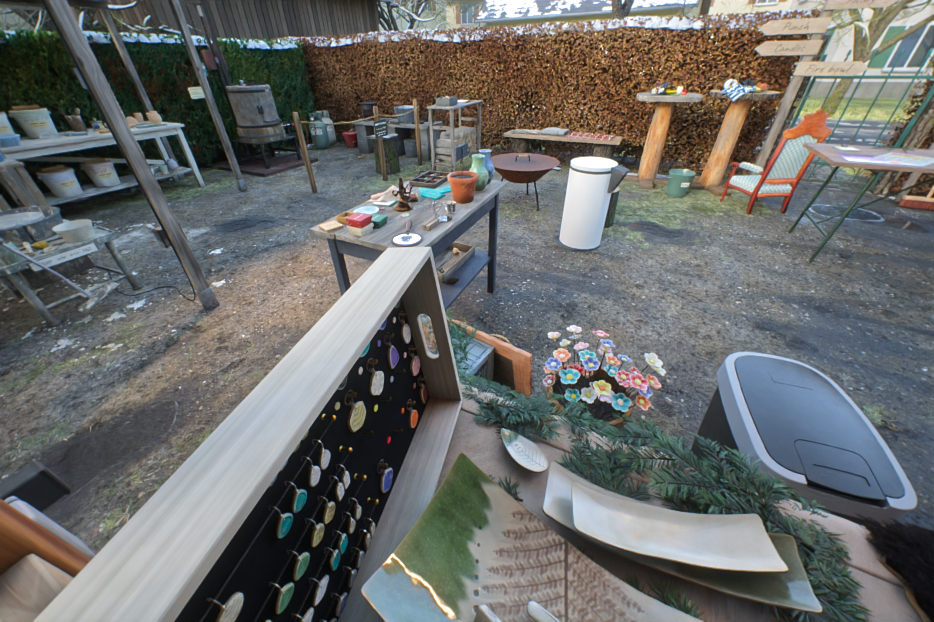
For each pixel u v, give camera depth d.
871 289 2.405
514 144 5.165
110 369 1.872
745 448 0.876
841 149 2.597
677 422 1.553
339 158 5.872
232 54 5.329
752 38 3.868
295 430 0.248
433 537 0.434
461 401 0.644
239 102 4.791
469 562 0.430
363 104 5.821
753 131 4.314
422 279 0.512
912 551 0.443
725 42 3.942
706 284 2.486
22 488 0.845
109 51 4.161
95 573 0.186
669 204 3.836
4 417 1.625
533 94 5.143
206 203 4.074
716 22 3.943
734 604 0.414
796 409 0.901
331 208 3.878
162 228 1.991
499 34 5.000
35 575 0.196
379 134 4.373
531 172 3.425
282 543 0.316
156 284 2.589
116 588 0.178
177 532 0.198
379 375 0.468
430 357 0.600
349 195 4.245
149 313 2.288
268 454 0.234
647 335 2.040
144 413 1.633
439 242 1.550
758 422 0.888
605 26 4.359
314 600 0.345
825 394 0.946
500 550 0.444
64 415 1.629
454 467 0.482
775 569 0.393
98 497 1.318
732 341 1.987
